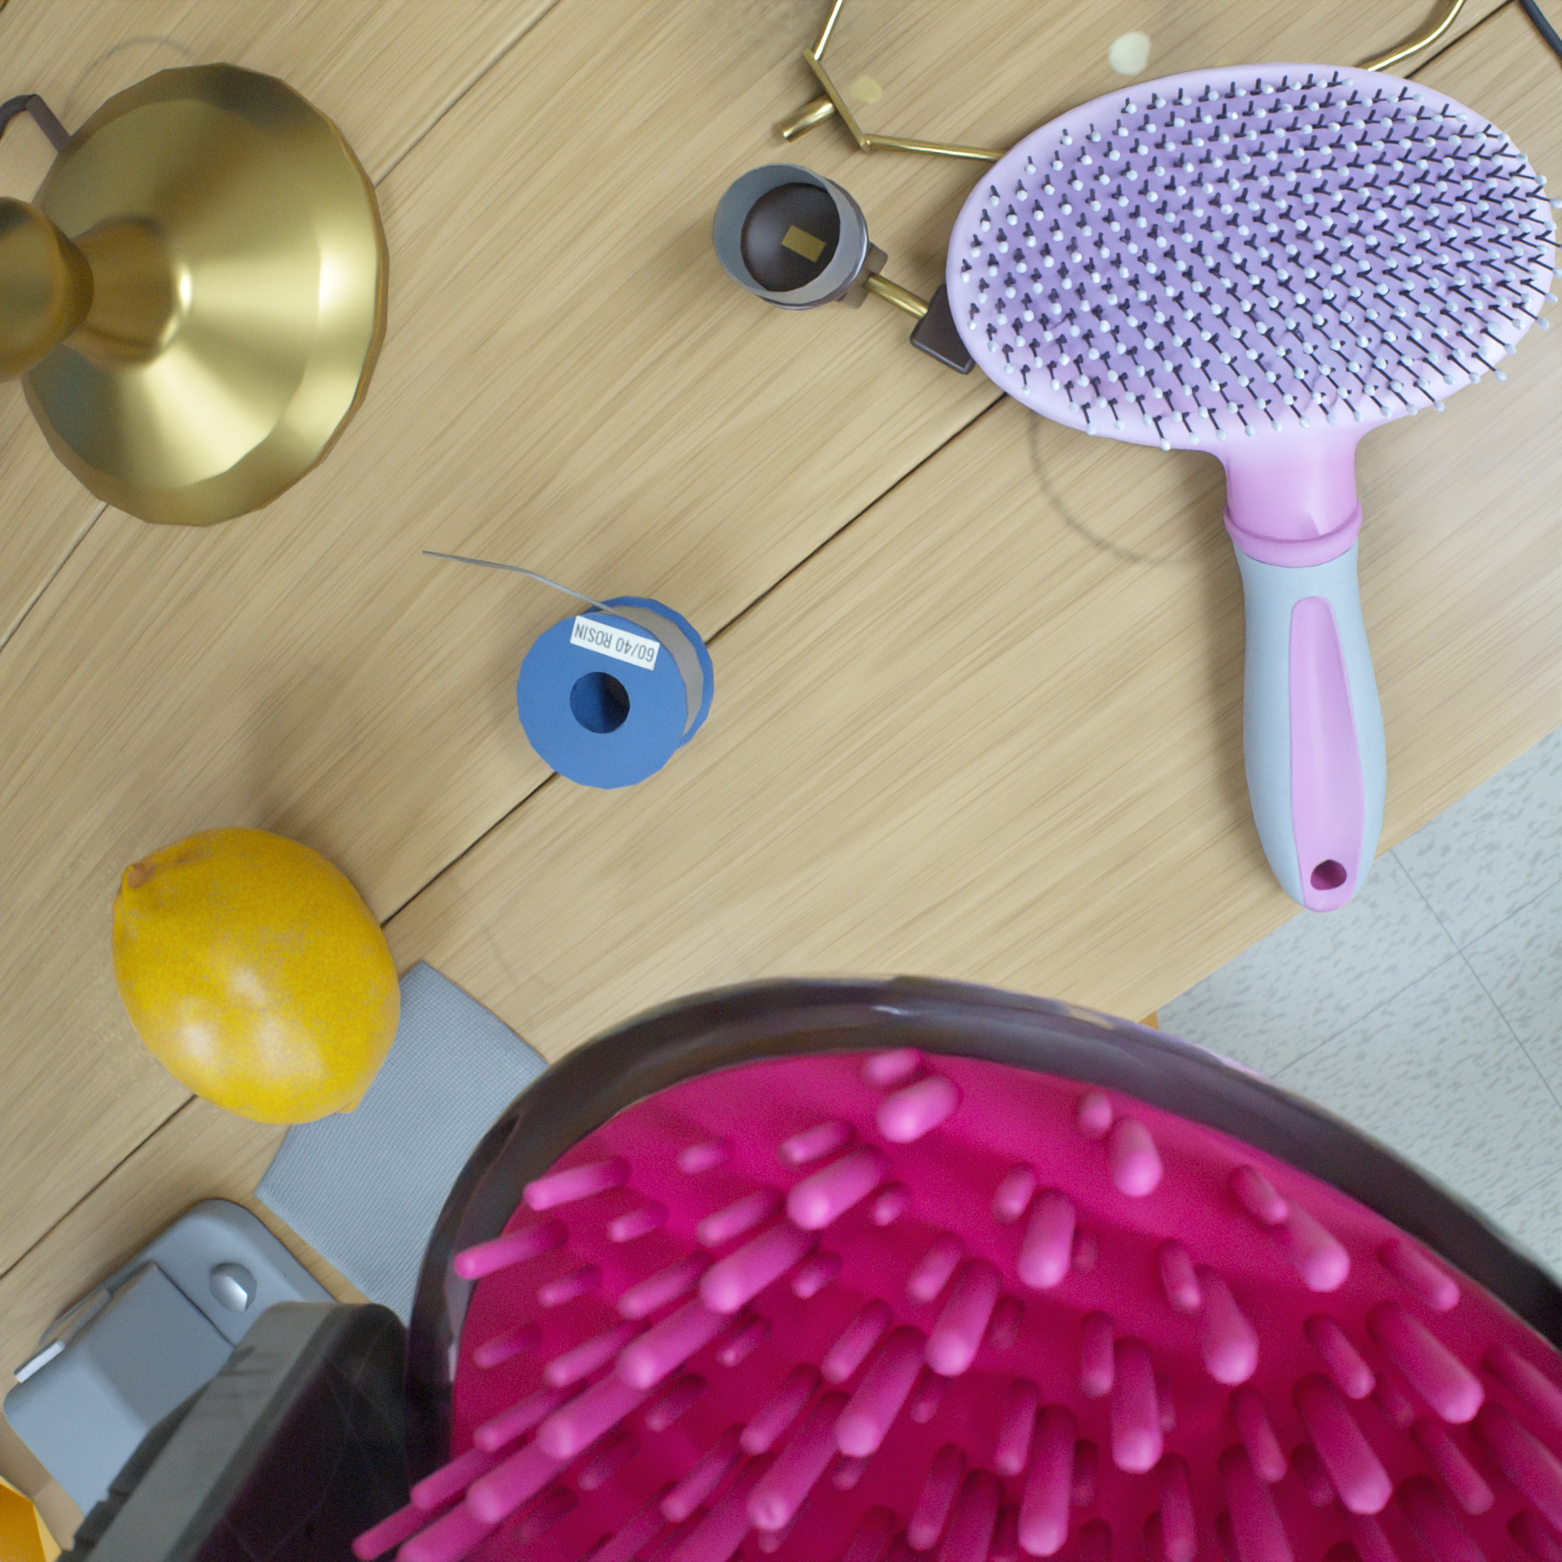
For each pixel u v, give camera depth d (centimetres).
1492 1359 5.8
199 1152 43.3
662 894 37.0
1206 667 32.6
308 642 36.8
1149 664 32.9
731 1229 5.9
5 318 25.3
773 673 34.7
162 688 38.2
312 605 36.5
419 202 32.7
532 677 32.9
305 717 37.5
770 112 30.6
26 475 37.1
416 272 33.3
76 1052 43.2
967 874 35.3
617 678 32.5
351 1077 34.7
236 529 36.3
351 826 38.3
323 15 31.6
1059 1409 6.3
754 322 32.2
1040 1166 6.6
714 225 26.2
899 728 34.5
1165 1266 5.9
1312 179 26.7
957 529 32.8
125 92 32.1
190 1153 43.4
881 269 31.1
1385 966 125.8
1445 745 32.0
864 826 35.4
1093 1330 6.1
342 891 35.3
